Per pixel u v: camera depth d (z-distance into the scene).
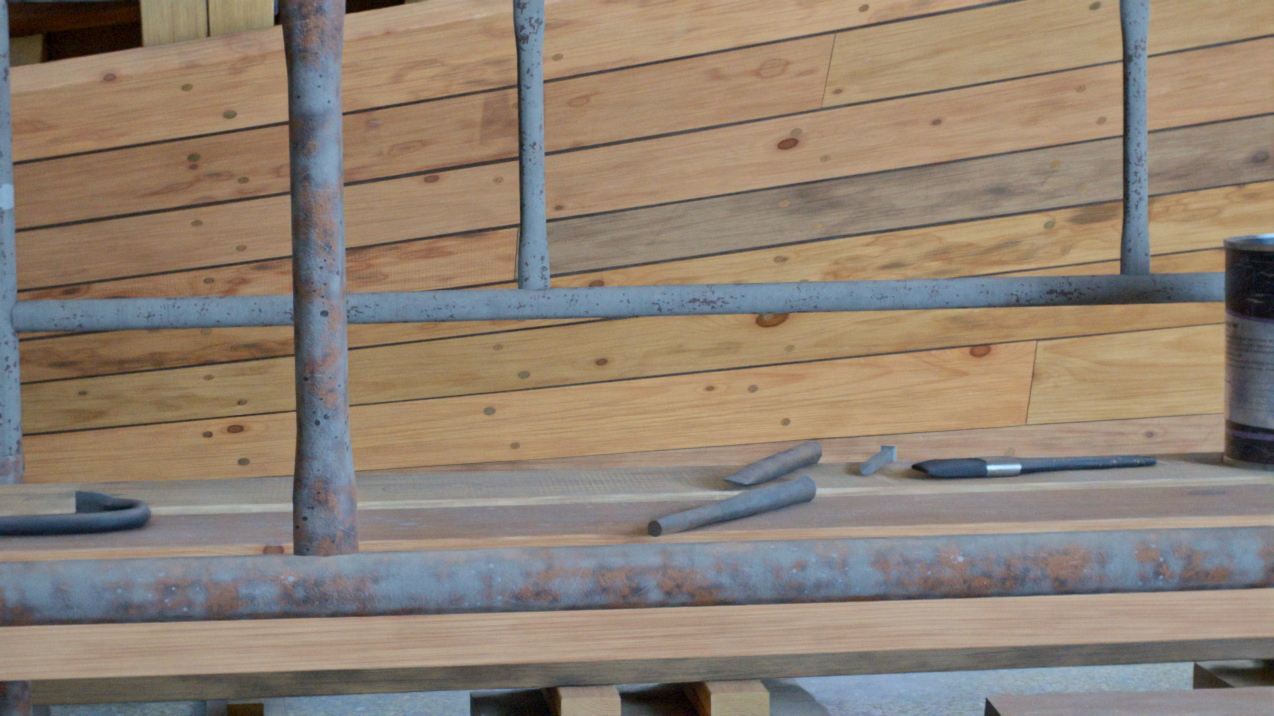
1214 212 5.979
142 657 2.841
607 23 5.131
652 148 5.447
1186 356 6.191
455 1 5.046
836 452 6.181
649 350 5.916
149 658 2.842
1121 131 5.760
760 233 5.727
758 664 6.256
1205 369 6.213
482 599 1.678
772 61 5.342
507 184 5.432
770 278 5.835
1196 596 2.929
